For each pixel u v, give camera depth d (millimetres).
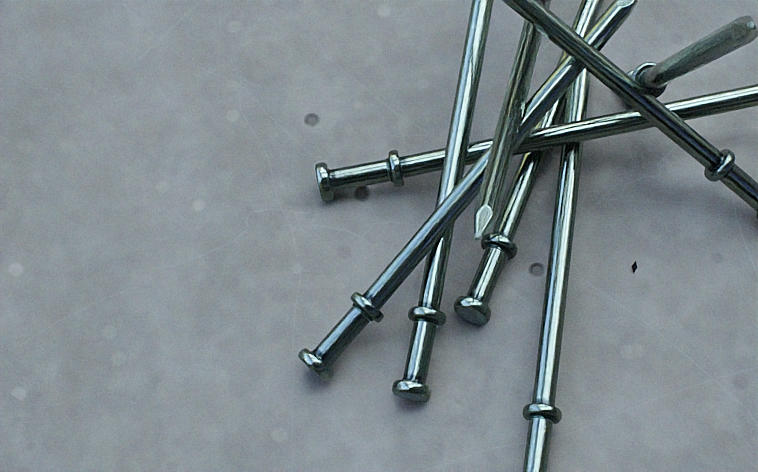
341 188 331
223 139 340
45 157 338
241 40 349
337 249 330
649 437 316
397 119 342
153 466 312
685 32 351
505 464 313
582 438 315
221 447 314
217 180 336
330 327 324
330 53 348
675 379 320
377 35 350
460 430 316
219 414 316
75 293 326
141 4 352
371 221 333
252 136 340
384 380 319
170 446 314
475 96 330
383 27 351
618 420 317
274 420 316
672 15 353
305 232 332
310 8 353
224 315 324
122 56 347
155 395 318
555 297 320
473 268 329
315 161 338
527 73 323
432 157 330
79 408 317
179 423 316
